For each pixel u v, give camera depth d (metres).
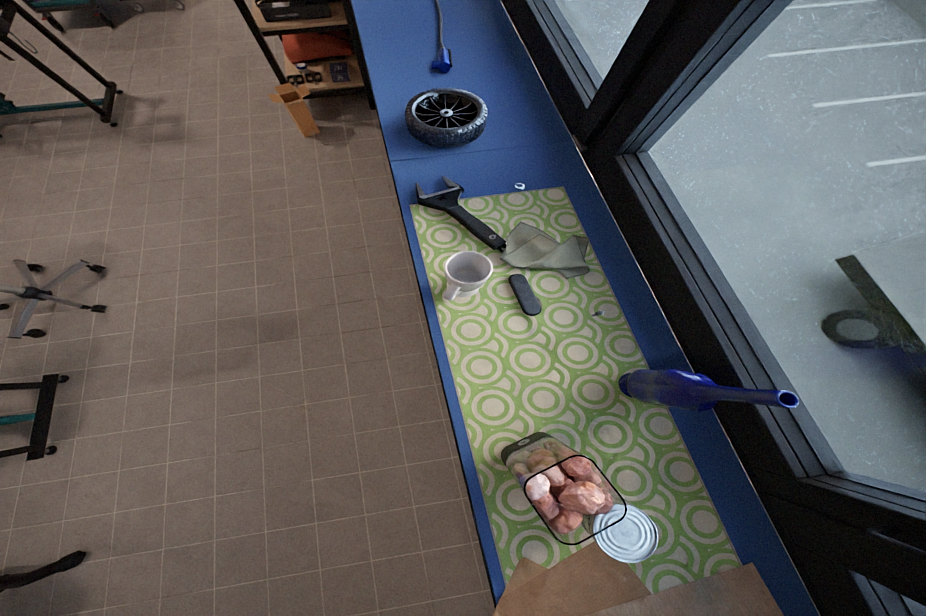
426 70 0.829
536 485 0.356
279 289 1.602
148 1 2.460
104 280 1.618
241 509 1.264
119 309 1.563
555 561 0.457
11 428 1.369
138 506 1.267
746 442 0.461
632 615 0.433
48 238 1.705
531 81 0.815
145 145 1.940
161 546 1.221
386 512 1.262
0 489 1.288
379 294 1.593
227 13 2.408
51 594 1.168
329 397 1.417
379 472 1.312
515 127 0.758
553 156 0.727
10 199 1.795
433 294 0.604
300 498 1.278
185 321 1.541
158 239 1.704
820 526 0.382
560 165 0.717
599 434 0.517
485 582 1.183
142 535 1.233
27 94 2.095
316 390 1.427
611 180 0.615
